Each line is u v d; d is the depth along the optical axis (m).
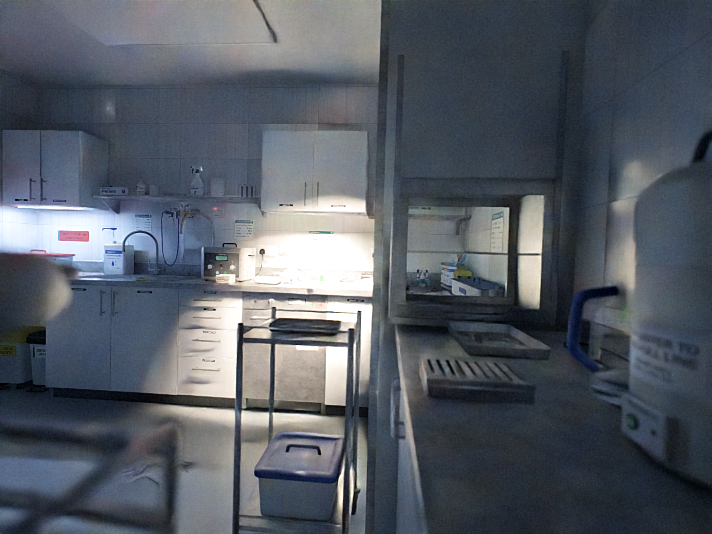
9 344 2.902
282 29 2.343
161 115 3.212
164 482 0.218
